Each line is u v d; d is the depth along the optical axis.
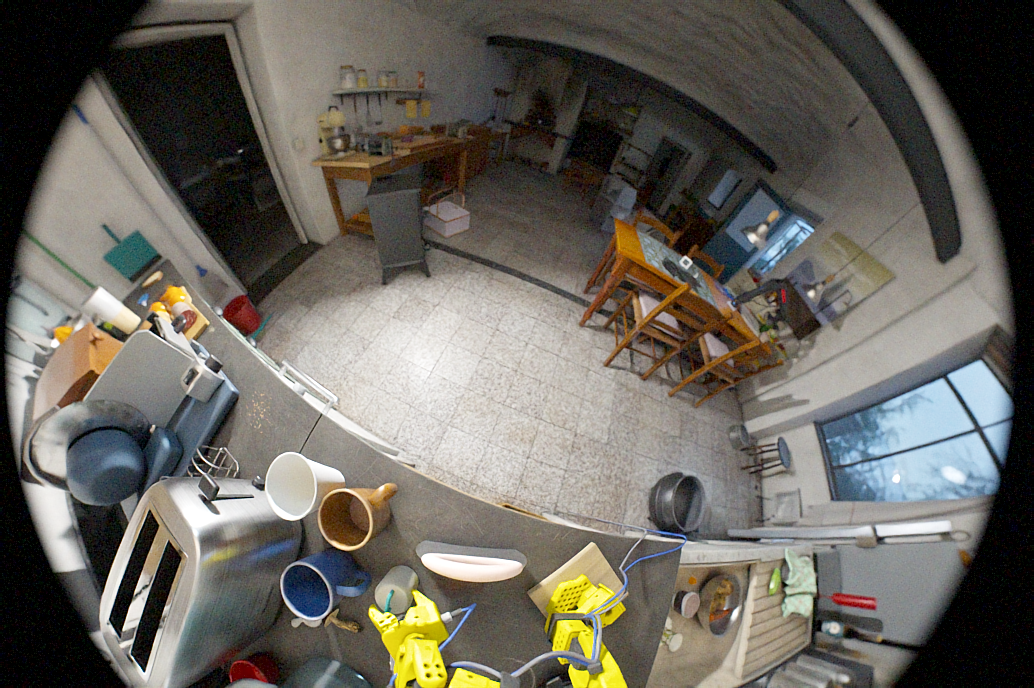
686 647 0.243
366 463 0.307
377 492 0.228
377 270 1.691
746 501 1.224
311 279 1.504
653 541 0.315
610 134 3.922
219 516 0.098
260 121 0.633
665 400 1.614
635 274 1.241
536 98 3.021
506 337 1.597
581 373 1.573
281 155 0.924
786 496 0.985
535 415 1.347
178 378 0.173
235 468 0.214
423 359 1.381
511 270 1.993
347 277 1.591
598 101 3.168
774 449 1.219
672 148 5.521
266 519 0.156
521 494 1.091
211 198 1.453
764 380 1.566
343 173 1.237
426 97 1.679
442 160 2.515
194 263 0.593
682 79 1.283
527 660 0.176
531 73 2.701
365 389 1.194
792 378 1.245
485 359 1.474
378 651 0.144
